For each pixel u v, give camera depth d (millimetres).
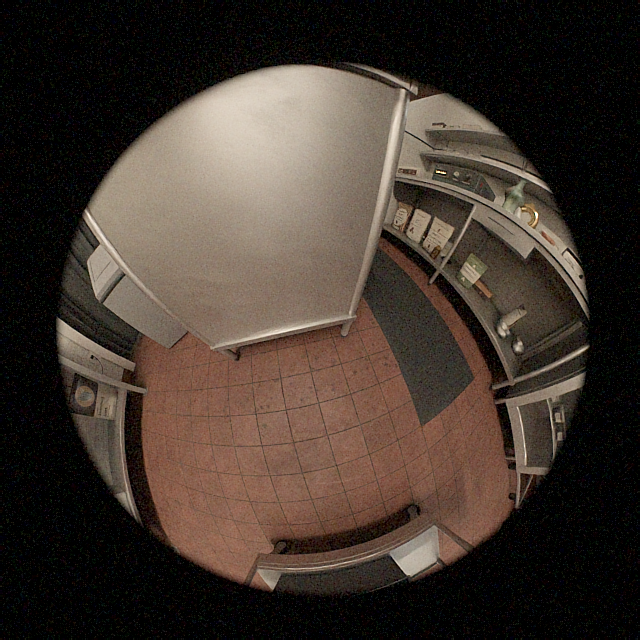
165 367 523
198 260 175
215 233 152
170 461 221
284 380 569
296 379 574
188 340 648
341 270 319
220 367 577
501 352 392
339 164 110
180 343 631
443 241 764
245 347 646
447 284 1054
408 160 582
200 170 56
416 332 709
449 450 333
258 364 602
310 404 517
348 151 90
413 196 1005
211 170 65
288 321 449
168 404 406
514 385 288
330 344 669
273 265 257
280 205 156
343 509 245
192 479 214
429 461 329
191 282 203
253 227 174
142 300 306
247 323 393
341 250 267
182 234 119
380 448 405
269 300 341
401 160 602
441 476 260
